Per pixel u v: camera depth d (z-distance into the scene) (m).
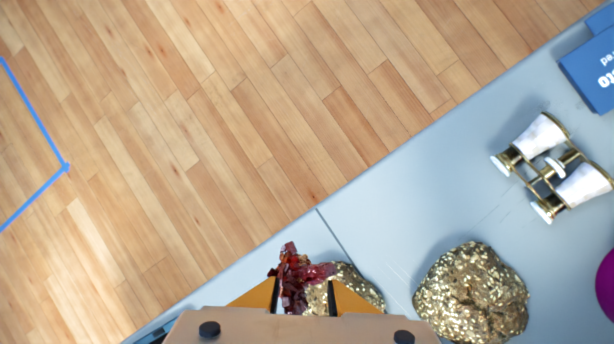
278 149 1.267
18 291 1.659
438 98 1.114
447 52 1.099
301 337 0.104
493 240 0.398
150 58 1.387
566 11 1.008
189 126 1.358
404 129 1.148
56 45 1.508
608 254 0.367
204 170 1.352
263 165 1.286
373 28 1.154
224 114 1.315
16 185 1.621
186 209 1.384
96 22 1.445
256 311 0.131
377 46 1.154
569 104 0.370
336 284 0.176
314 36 1.207
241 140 1.303
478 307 0.369
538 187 0.383
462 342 0.385
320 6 1.195
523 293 0.376
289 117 1.249
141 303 1.471
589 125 0.366
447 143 0.405
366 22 1.158
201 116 1.342
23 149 1.596
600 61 0.346
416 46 1.122
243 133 1.300
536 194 0.362
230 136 1.314
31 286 1.635
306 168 1.244
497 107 0.388
